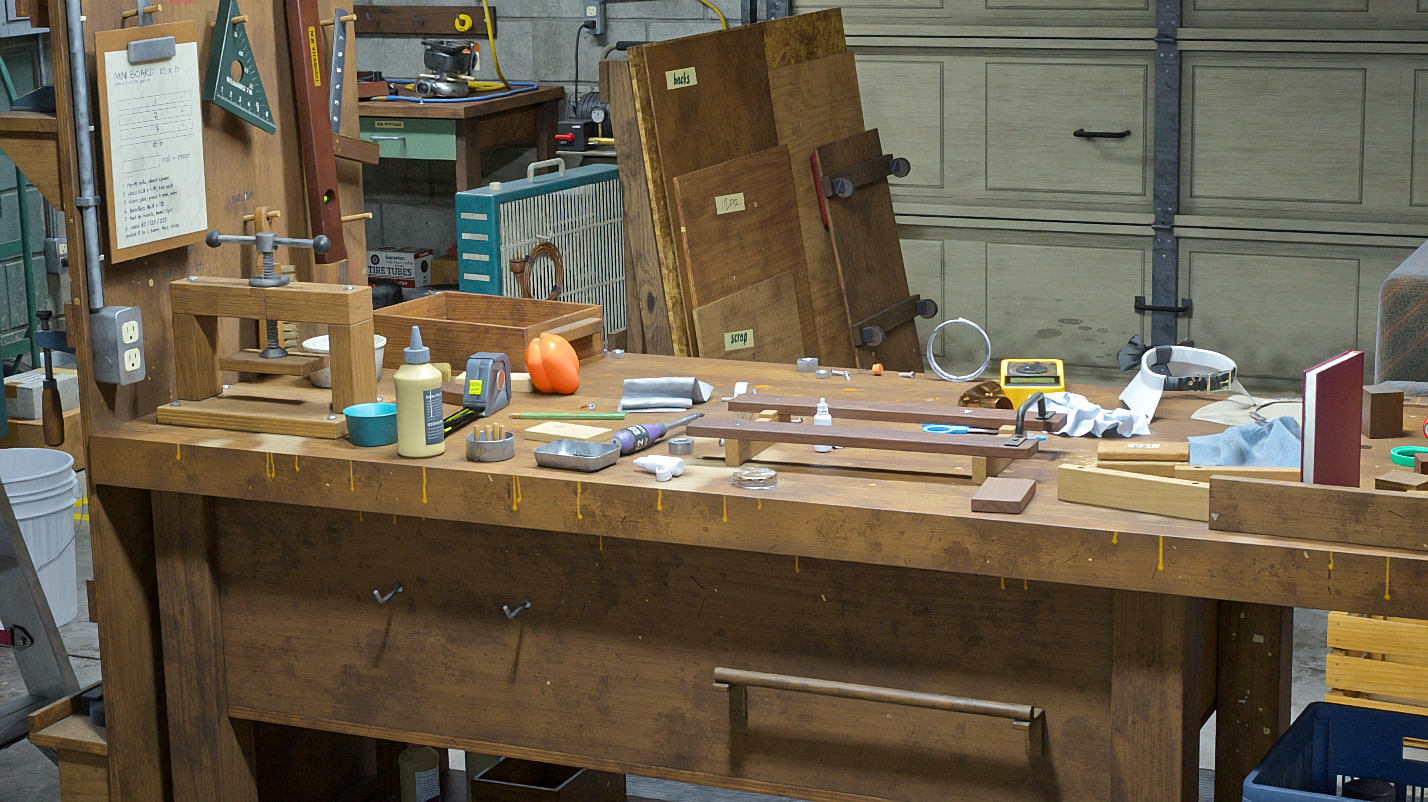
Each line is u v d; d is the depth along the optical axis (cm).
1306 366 730.7
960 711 310.3
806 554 311.1
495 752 346.8
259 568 357.0
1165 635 300.4
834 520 308.6
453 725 348.8
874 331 600.9
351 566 350.3
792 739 327.2
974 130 757.6
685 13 791.0
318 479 339.1
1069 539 296.4
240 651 361.5
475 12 819.2
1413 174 707.1
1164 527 294.8
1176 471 304.5
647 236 535.8
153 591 370.1
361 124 773.8
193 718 364.4
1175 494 298.4
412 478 332.8
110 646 361.8
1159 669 301.6
